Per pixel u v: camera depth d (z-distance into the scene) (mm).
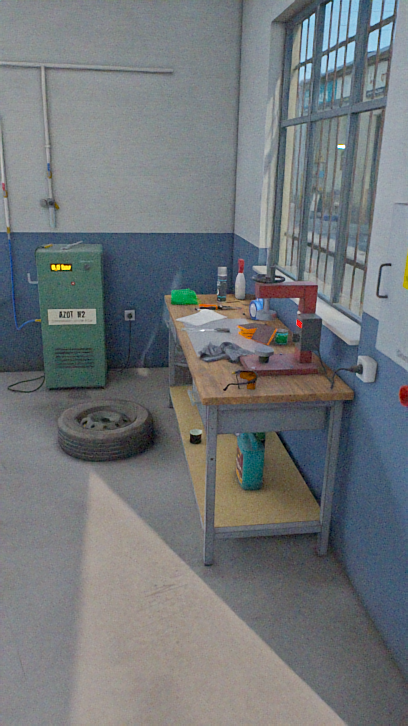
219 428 2459
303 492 2917
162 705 1958
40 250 4249
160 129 4508
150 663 2120
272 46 3606
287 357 2730
